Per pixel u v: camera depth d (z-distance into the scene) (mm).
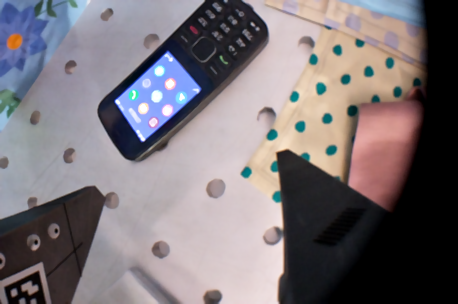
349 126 128
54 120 263
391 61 117
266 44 174
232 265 143
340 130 131
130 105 214
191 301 147
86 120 245
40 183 249
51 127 262
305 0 167
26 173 261
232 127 177
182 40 204
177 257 166
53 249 102
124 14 257
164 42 212
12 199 260
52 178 244
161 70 209
